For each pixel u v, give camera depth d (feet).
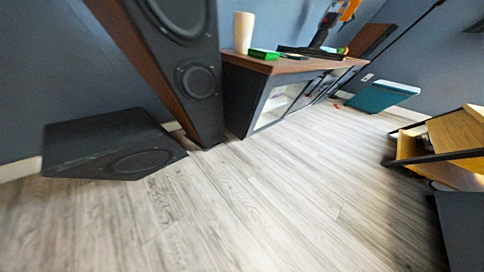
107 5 0.528
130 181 1.713
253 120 1.758
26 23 0.828
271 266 1.214
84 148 1.021
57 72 1.080
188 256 1.206
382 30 3.059
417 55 3.670
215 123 1.711
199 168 1.993
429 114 4.213
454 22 3.016
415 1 3.198
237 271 1.164
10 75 0.956
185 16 0.601
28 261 1.079
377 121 4.149
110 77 1.321
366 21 3.838
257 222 1.492
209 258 1.211
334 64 1.696
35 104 1.162
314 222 1.558
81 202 1.460
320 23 1.651
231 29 1.645
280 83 1.270
